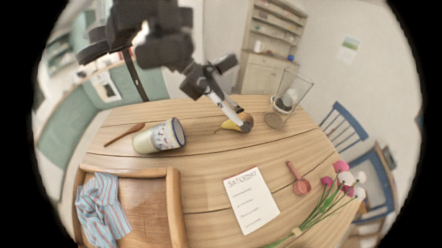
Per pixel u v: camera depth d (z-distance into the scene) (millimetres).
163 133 202
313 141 320
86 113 731
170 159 231
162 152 241
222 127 325
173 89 1249
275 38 1394
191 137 293
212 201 174
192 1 526
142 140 189
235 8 986
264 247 86
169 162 225
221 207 166
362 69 426
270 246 84
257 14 1057
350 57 542
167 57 89
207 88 176
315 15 761
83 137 618
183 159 239
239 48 1534
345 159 735
